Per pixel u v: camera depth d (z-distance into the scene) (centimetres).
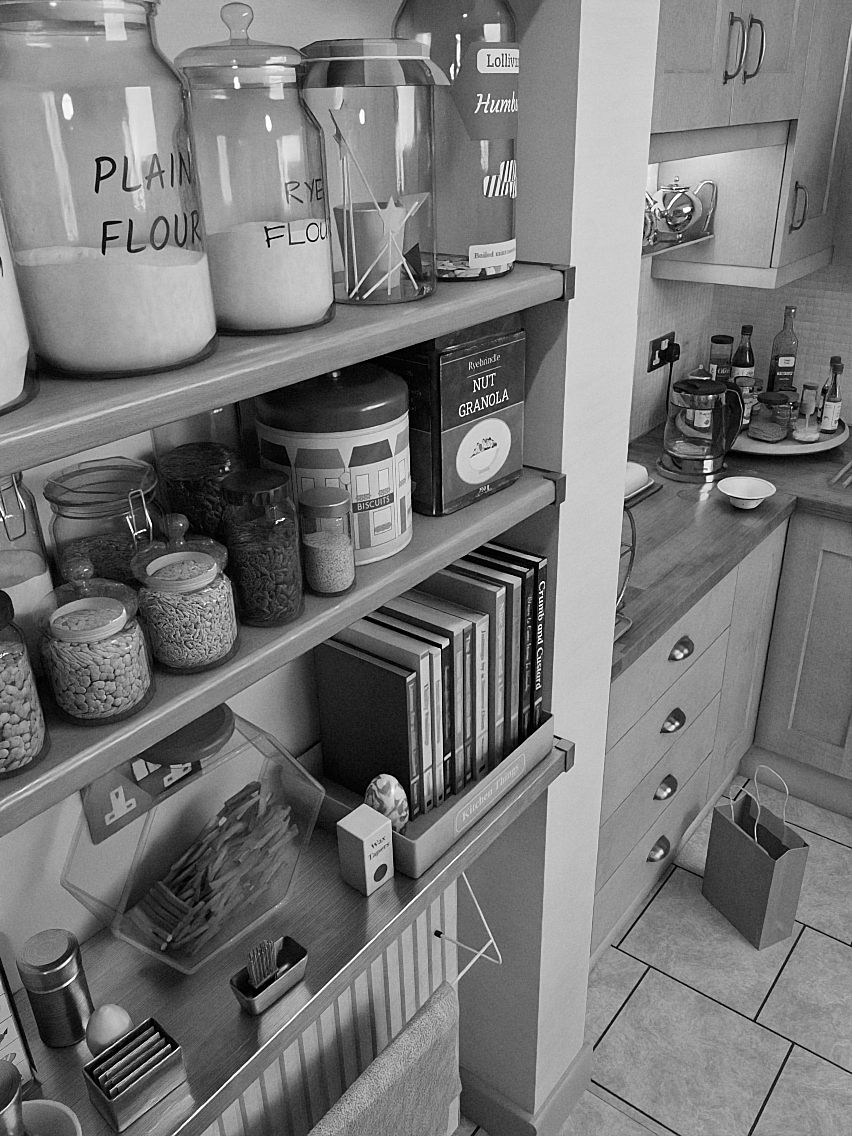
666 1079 193.0
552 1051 173.6
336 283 101.0
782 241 226.4
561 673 133.5
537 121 102.7
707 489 234.2
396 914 106.3
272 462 93.3
